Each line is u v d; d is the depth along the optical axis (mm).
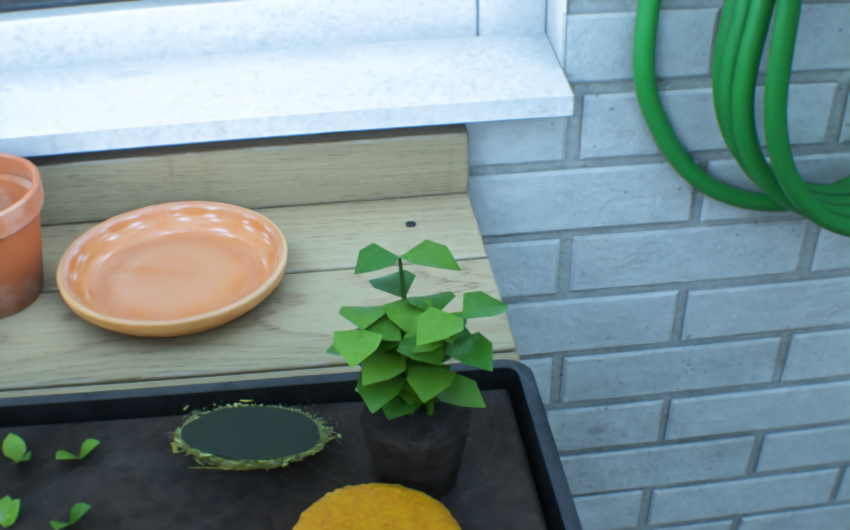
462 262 810
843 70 882
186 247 822
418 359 487
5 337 750
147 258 811
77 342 744
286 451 553
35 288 779
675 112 887
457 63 860
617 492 1188
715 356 1069
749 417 1129
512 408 617
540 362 1050
